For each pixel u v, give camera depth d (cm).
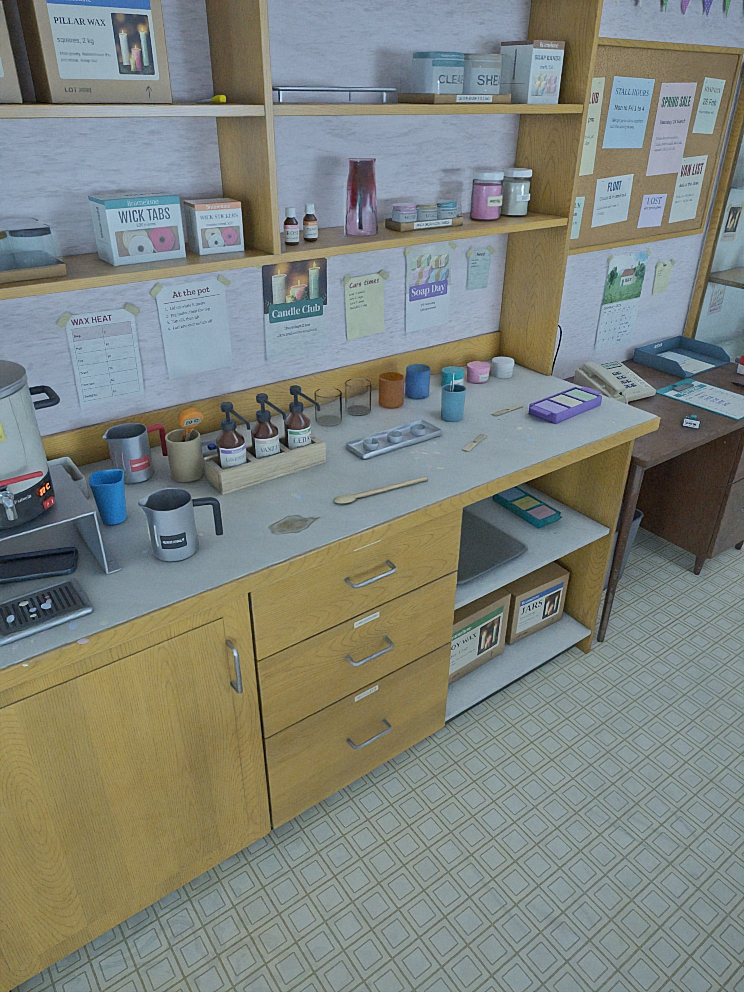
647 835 183.3
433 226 180.1
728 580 279.8
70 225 145.3
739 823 186.6
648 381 263.8
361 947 158.5
